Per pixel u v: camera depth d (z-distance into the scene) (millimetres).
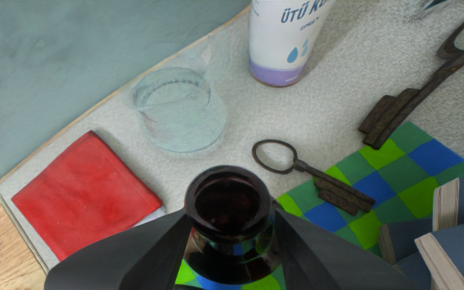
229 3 243
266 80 241
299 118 242
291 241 98
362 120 217
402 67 203
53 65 255
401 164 207
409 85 202
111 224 320
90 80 295
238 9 253
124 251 92
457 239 131
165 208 305
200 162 287
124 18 224
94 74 288
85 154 327
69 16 205
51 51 237
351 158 225
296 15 161
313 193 245
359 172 224
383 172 214
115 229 317
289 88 241
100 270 82
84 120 334
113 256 90
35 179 354
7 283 387
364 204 220
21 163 375
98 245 99
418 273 166
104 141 324
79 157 330
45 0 183
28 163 366
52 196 346
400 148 206
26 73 253
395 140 207
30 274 373
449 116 195
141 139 309
